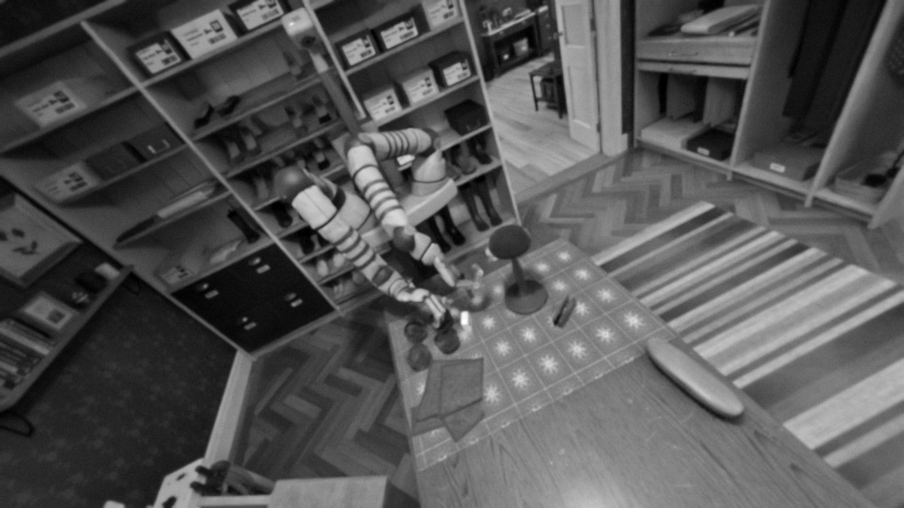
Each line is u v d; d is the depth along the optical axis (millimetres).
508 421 743
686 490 560
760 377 1375
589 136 3152
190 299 2175
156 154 1701
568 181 2962
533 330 898
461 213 2845
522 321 933
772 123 2112
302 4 1803
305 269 2327
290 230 2140
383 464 1651
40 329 1407
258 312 2385
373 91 2024
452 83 1962
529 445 693
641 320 813
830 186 1845
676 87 2503
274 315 2438
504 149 3941
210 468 1489
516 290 999
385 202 903
